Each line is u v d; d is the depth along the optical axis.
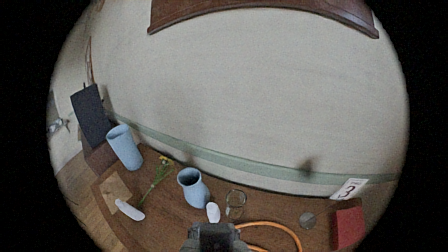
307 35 0.157
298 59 0.190
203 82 0.297
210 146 0.403
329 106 0.202
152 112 0.455
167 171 0.465
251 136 0.321
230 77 0.265
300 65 0.194
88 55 0.713
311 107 0.223
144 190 0.356
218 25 0.211
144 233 0.198
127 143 0.387
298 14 0.141
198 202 0.285
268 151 0.323
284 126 0.271
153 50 0.303
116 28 0.312
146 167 0.467
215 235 0.051
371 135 0.162
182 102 0.357
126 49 0.350
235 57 0.238
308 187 0.332
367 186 0.207
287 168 0.315
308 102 0.222
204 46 0.248
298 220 0.256
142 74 0.375
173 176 0.445
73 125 1.092
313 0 0.095
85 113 0.394
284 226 0.243
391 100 0.089
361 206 0.175
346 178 0.232
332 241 0.128
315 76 0.191
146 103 0.445
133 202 0.292
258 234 0.241
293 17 0.149
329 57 0.158
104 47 0.433
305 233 0.204
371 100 0.136
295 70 0.204
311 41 0.160
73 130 1.092
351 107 0.175
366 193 0.217
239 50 0.227
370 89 0.129
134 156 0.426
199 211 0.319
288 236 0.213
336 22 0.109
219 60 0.254
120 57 0.392
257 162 0.347
